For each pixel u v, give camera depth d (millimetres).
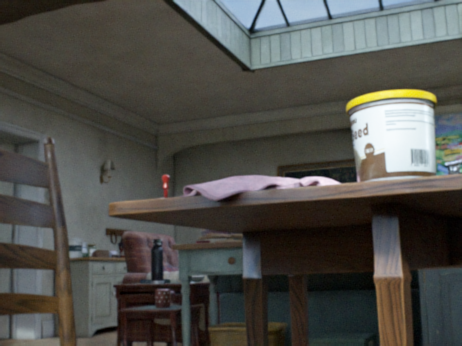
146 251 4336
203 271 2773
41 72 5844
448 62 5989
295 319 1477
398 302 724
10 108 5532
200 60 5725
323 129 7439
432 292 2375
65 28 4858
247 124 7774
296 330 1472
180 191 8567
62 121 6272
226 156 8394
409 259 807
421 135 694
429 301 2374
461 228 1048
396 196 678
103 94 6693
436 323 2351
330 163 7797
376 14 5549
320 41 5721
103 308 5929
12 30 4848
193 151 8595
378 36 5521
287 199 703
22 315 5625
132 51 5427
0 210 1207
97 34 5009
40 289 5667
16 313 1181
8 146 5957
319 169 7859
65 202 6198
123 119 7420
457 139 6736
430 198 712
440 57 5837
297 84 6571
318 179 822
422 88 6856
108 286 6051
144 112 7505
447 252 1033
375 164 698
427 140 699
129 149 7528
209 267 2766
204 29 4907
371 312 2935
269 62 5879
